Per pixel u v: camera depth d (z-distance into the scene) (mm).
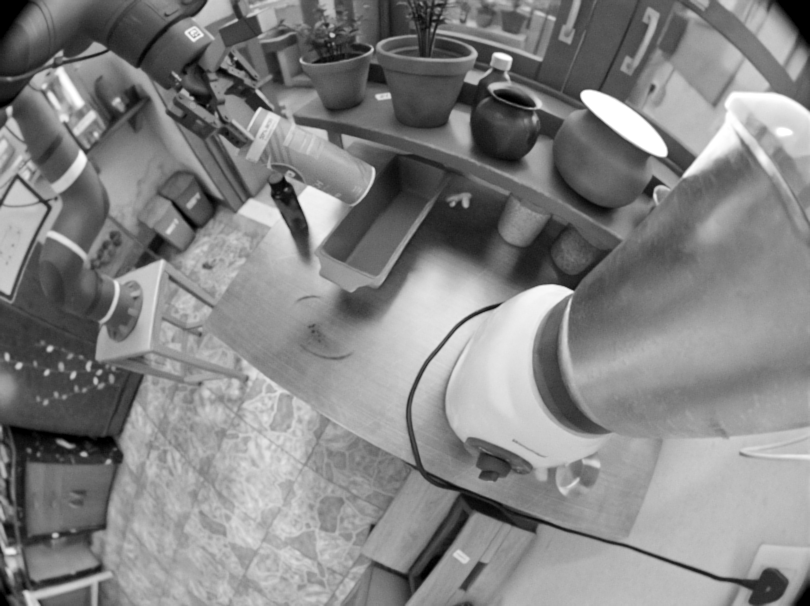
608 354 120
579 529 448
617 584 240
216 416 1073
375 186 456
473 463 366
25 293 398
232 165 1241
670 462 318
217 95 179
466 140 354
